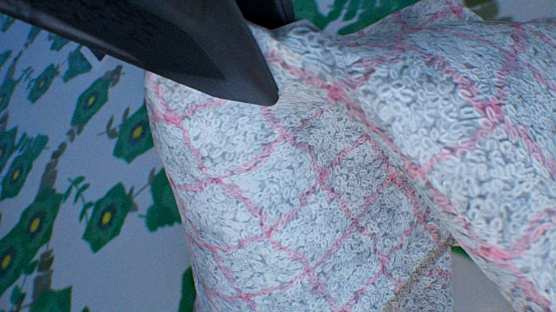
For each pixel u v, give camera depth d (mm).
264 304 122
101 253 269
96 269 265
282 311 123
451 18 180
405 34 85
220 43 59
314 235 115
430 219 138
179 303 218
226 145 95
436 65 75
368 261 128
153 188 268
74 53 419
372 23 225
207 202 105
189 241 130
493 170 71
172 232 242
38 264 303
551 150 76
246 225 107
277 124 100
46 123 389
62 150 352
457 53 79
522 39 94
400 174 130
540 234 73
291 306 122
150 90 90
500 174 72
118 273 253
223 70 67
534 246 74
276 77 78
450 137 70
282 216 108
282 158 104
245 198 103
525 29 99
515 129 74
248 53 66
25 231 331
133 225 263
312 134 108
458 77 74
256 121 97
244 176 100
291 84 79
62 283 278
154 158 280
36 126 398
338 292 124
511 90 78
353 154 119
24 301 293
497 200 72
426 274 152
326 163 114
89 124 345
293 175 108
